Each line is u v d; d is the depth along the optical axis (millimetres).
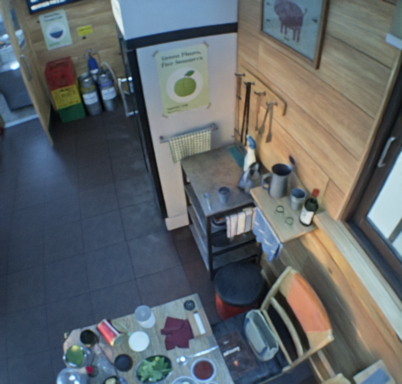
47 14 3237
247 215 1710
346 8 806
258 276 1822
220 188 1700
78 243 2558
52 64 3715
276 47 1274
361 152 970
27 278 2295
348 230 1193
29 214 2807
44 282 2275
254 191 1518
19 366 1756
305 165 1352
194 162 1968
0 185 3131
